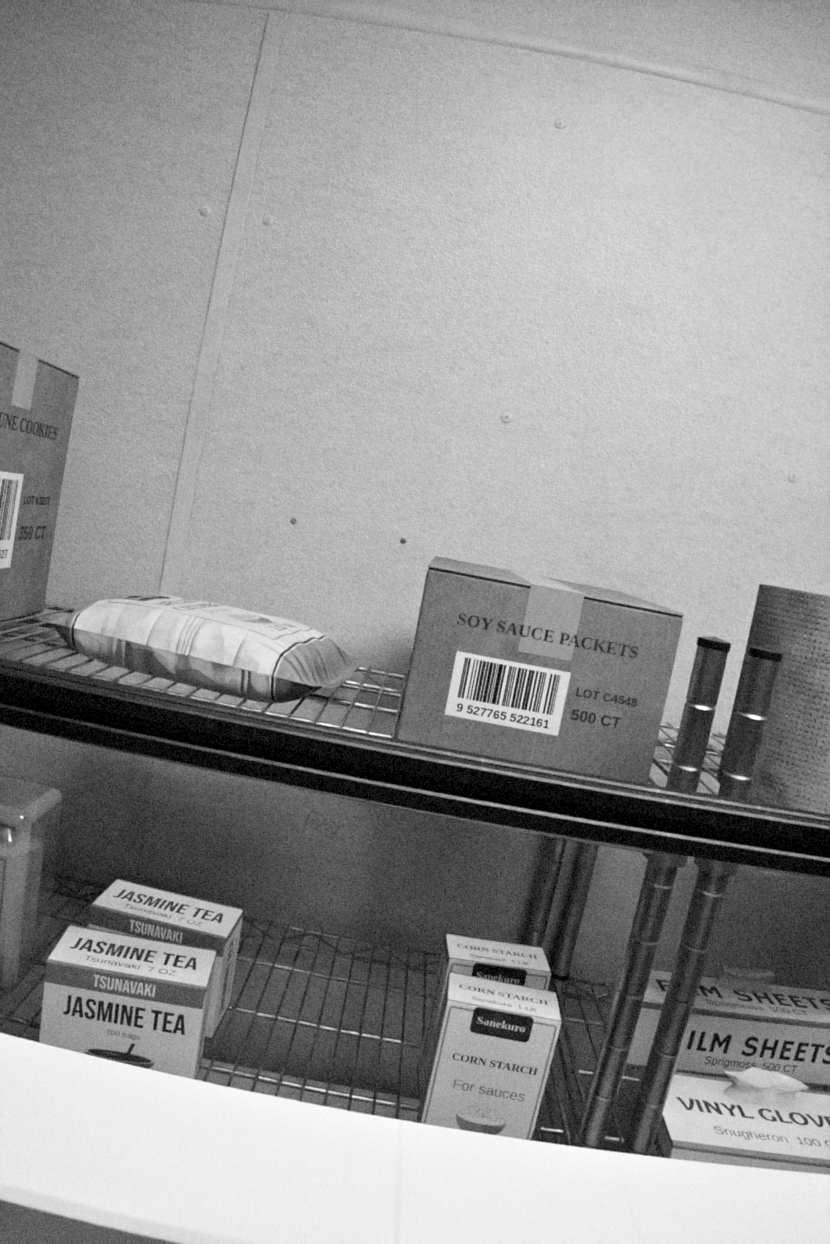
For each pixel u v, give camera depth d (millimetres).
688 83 1074
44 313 1125
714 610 1132
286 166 1099
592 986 1182
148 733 464
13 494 908
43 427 952
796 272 1091
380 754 457
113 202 1110
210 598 1151
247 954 1192
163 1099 136
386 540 1137
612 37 1071
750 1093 807
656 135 1081
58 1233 109
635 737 744
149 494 1142
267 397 1126
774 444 1111
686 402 1110
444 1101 743
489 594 740
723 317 1099
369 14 1076
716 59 1069
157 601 881
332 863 1177
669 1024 693
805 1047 948
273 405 1127
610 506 1125
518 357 1112
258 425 1130
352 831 1172
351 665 925
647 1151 703
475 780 457
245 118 1095
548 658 742
